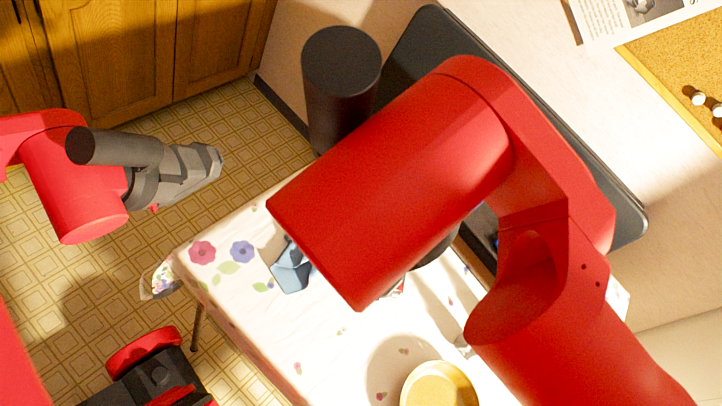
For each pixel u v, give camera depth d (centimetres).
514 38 98.6
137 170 39.2
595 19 83.2
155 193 42.8
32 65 88.2
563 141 16.4
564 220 16.2
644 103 87.6
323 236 14.2
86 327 103.4
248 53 149.2
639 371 15.7
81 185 32.9
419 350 62.7
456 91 16.2
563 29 90.4
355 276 14.7
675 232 97.7
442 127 15.6
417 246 15.9
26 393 5.3
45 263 106.1
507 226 21.2
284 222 14.6
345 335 58.7
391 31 119.5
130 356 89.3
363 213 14.6
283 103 168.9
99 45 97.4
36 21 81.1
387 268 15.4
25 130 31.0
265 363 54.5
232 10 125.2
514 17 95.8
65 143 31.5
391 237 15.0
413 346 62.6
